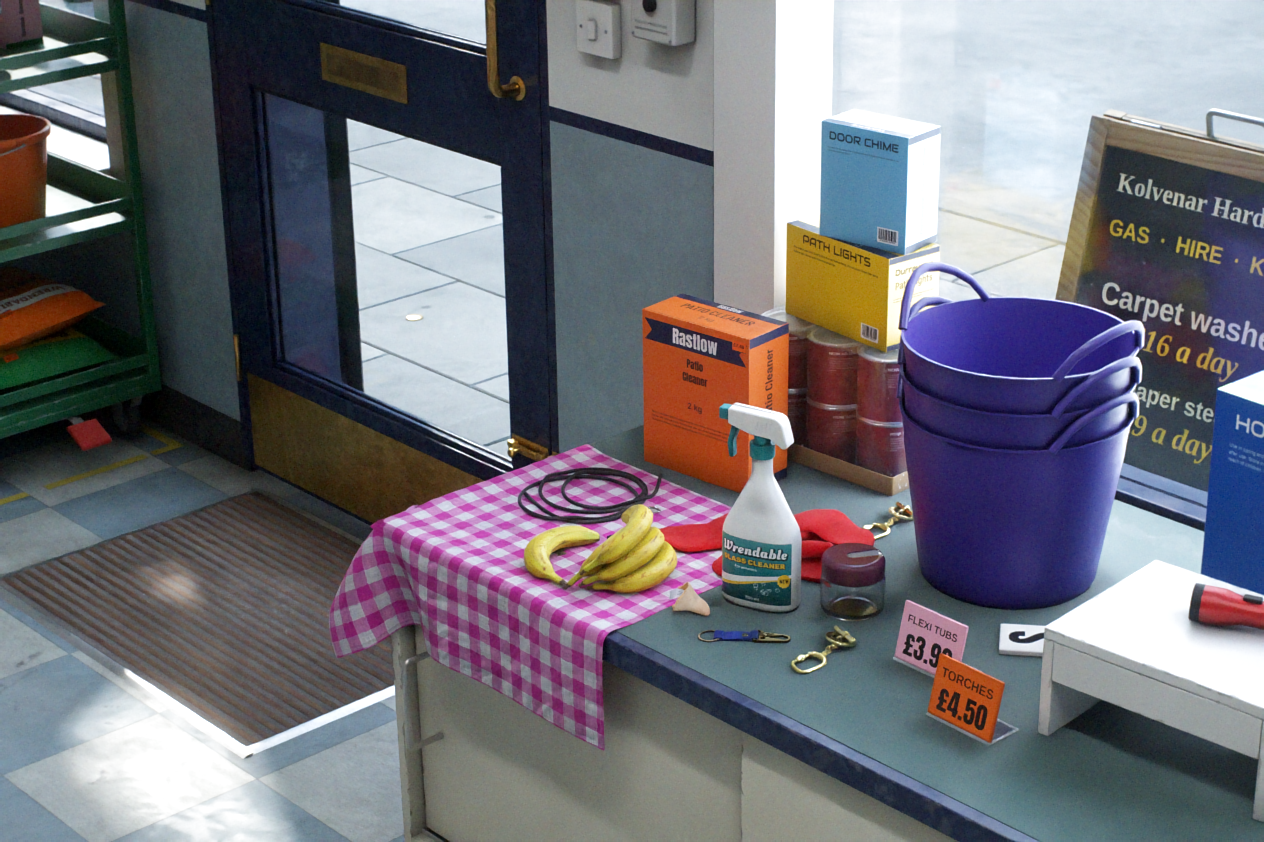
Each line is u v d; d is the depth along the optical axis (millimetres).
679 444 3450
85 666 4198
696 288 3765
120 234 5121
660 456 3484
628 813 3131
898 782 2659
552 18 3843
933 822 2630
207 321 4945
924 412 2986
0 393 4905
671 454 3467
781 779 2833
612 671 3069
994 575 3024
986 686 2730
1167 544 3223
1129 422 3001
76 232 4837
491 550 3229
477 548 3235
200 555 4604
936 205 3341
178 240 4942
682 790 3028
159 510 4814
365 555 3328
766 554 3016
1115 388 2947
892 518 3294
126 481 4951
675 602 3078
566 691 3073
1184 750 2716
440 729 3423
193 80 4721
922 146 3275
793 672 2901
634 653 2956
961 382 2919
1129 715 2792
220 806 3759
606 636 2994
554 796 3251
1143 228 4091
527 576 3151
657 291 3839
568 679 3061
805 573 3137
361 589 3341
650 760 3061
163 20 4743
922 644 2894
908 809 2655
